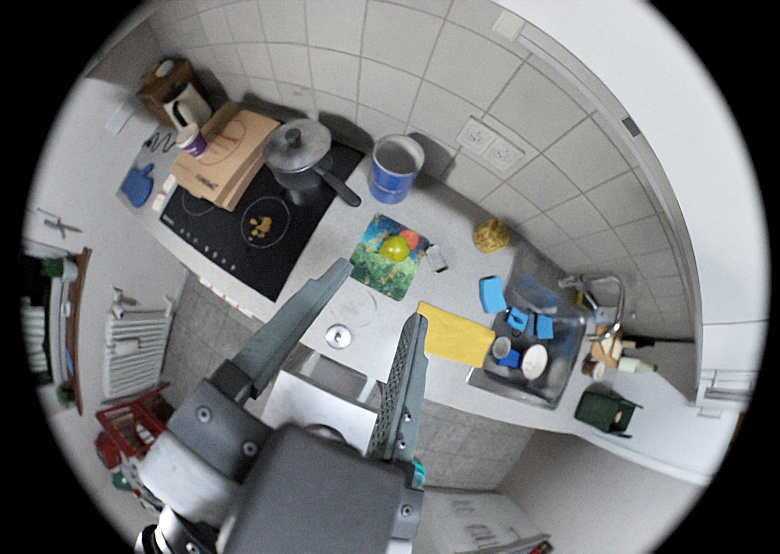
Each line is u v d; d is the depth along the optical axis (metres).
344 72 0.372
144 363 0.787
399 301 0.582
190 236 0.486
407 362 0.110
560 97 0.227
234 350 1.257
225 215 0.514
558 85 0.208
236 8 0.150
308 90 0.457
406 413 0.086
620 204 0.322
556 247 0.627
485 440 1.503
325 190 0.574
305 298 0.098
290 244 0.544
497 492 1.425
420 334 0.132
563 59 0.059
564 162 0.347
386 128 0.526
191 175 0.427
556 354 0.768
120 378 0.551
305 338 0.533
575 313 0.716
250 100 0.543
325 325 0.546
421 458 1.399
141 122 0.357
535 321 0.853
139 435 0.585
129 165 0.418
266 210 0.539
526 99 0.273
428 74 0.319
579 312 0.706
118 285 0.576
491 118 0.357
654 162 0.066
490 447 1.504
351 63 0.341
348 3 0.184
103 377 0.409
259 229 0.531
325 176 0.469
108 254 0.462
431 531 0.840
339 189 0.461
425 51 0.267
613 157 0.249
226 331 1.260
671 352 0.462
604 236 0.439
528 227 0.628
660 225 0.261
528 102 0.276
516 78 0.244
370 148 0.617
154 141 0.461
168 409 1.037
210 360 1.206
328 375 1.132
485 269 0.640
